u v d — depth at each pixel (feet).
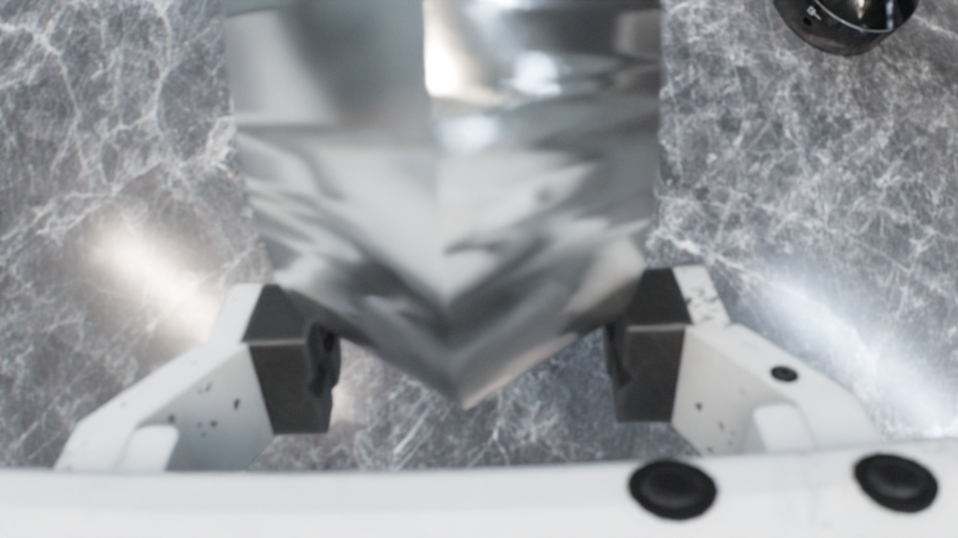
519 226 0.226
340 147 0.217
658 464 0.221
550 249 0.238
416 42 0.191
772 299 0.759
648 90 0.227
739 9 0.814
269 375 0.338
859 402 0.268
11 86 0.751
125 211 0.736
